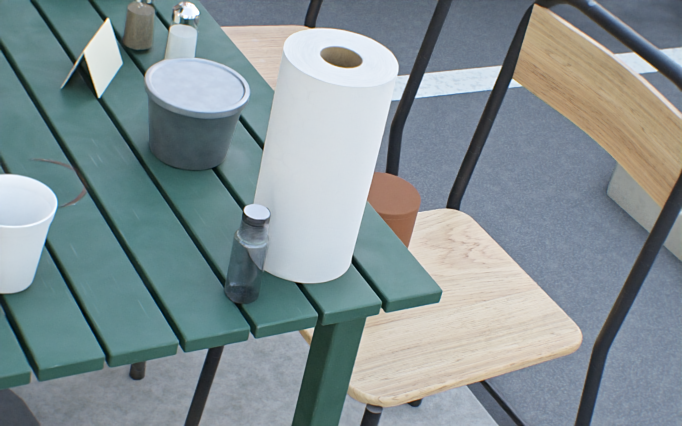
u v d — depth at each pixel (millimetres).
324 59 1318
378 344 1781
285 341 2460
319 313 1361
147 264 1359
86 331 1261
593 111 1881
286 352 2436
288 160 1313
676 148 1740
